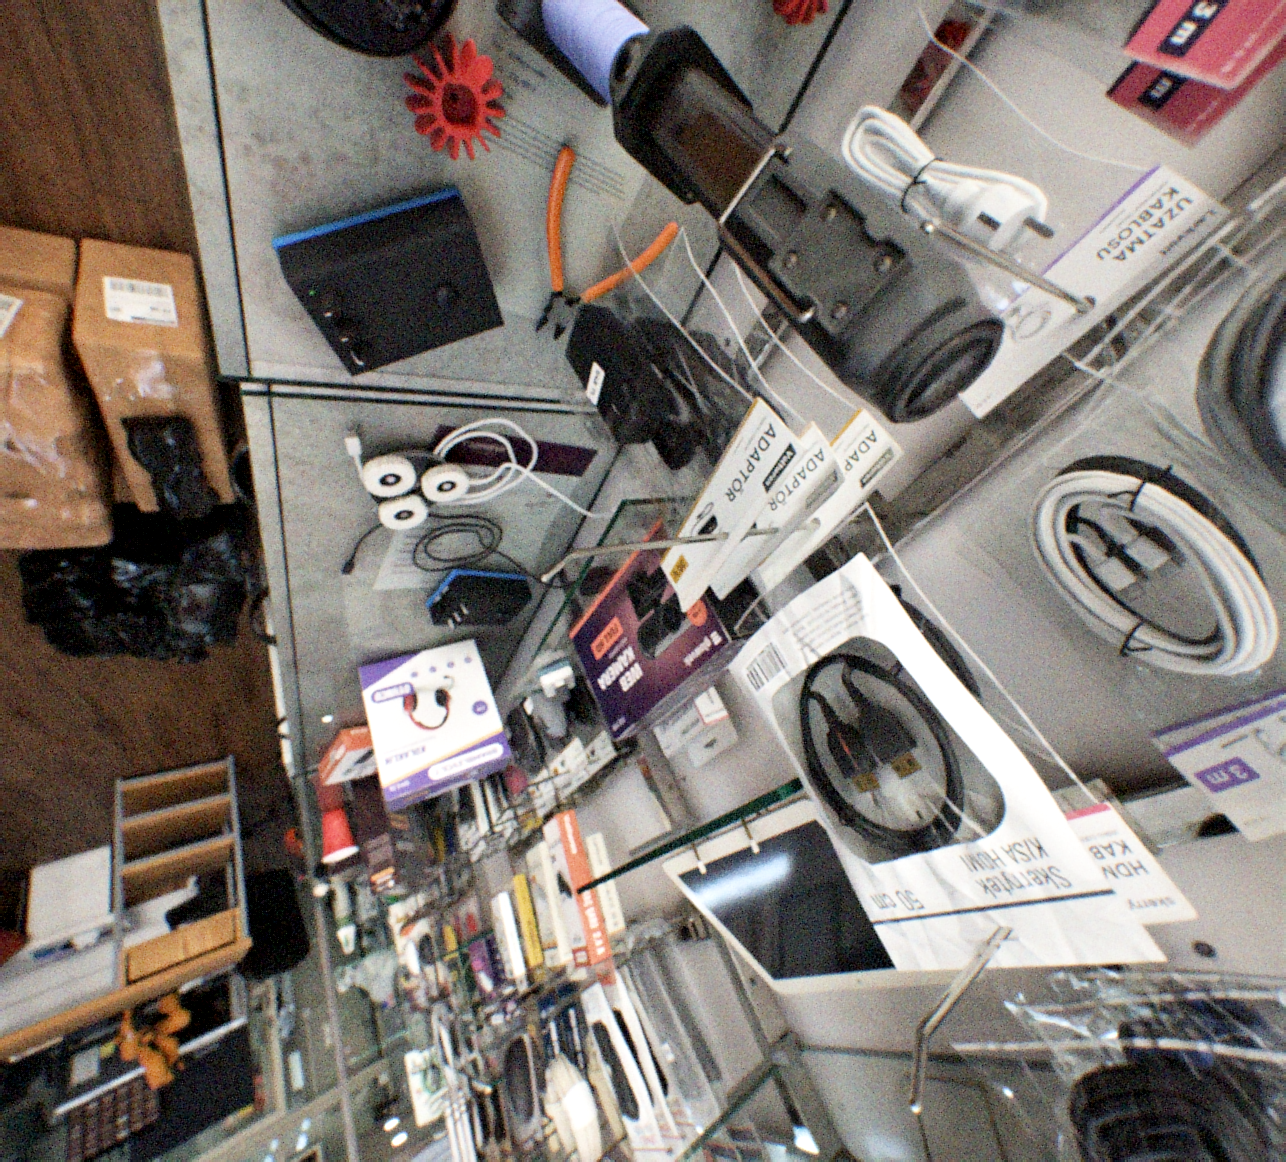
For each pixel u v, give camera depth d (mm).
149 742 2561
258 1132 4766
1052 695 360
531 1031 1031
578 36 250
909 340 144
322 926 2476
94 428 1019
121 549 1319
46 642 1798
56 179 954
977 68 355
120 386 968
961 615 402
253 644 2289
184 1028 4639
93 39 849
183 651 1609
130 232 1054
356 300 358
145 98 922
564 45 267
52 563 1243
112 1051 4488
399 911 2158
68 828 2908
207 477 1181
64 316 948
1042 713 366
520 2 276
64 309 954
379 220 353
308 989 6258
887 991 492
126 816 2946
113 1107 4416
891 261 137
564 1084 847
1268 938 291
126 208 1023
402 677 860
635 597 501
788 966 498
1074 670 348
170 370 976
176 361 967
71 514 1058
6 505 997
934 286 136
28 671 1869
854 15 417
